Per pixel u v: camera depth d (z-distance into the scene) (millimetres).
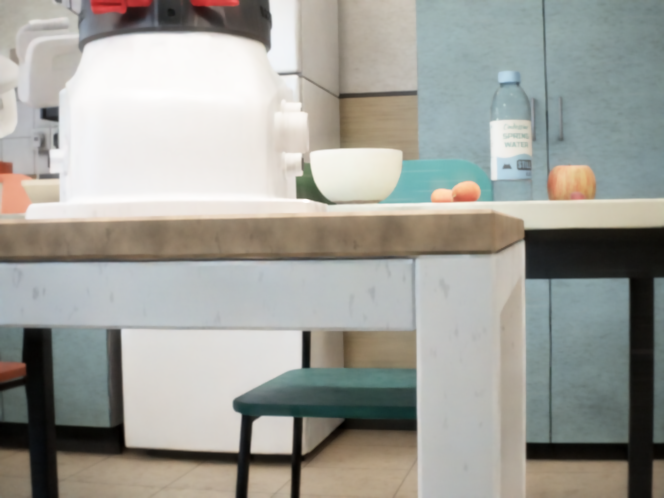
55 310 390
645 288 1636
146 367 3162
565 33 3018
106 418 3202
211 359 3115
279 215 370
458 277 356
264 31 592
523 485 780
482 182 1921
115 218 384
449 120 3099
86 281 387
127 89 503
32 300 392
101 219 385
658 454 3022
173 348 3141
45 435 1872
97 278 386
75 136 498
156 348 3154
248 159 502
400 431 3606
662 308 2969
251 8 582
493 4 3064
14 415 3275
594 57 3001
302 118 555
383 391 1651
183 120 495
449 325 357
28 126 3927
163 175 489
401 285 362
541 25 3033
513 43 3053
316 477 2944
